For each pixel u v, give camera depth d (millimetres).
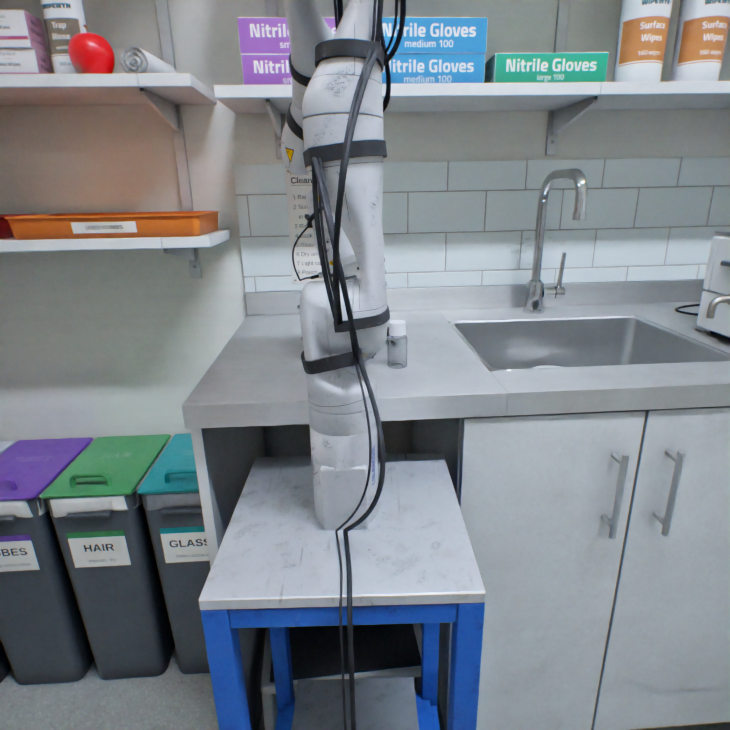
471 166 1292
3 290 1329
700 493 914
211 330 1394
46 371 1404
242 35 1017
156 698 1316
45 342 1378
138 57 1008
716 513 930
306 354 633
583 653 1021
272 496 788
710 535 945
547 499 898
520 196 1322
